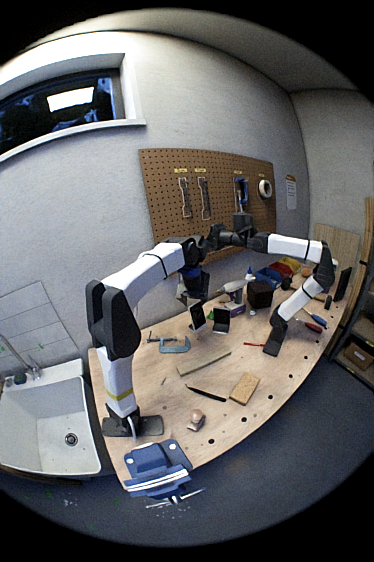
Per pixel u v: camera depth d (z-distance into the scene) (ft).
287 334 1.966
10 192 1.222
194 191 2.192
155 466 0.694
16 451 0.719
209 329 2.449
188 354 2.095
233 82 1.579
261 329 2.202
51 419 1.947
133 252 2.230
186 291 1.724
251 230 1.666
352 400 1.660
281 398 1.203
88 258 1.993
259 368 1.647
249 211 2.767
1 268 1.459
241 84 1.636
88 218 1.821
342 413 1.580
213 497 1.125
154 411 1.419
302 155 3.144
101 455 1.035
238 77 1.520
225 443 0.965
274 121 2.316
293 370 1.445
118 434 1.133
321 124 1.931
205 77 1.416
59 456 1.245
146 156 1.745
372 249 2.203
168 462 0.766
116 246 2.101
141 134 1.649
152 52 0.864
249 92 1.782
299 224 3.970
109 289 0.807
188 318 2.765
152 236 2.264
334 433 1.235
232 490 1.193
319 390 2.704
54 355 2.166
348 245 3.031
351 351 2.610
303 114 2.233
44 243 1.671
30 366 1.840
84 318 2.238
